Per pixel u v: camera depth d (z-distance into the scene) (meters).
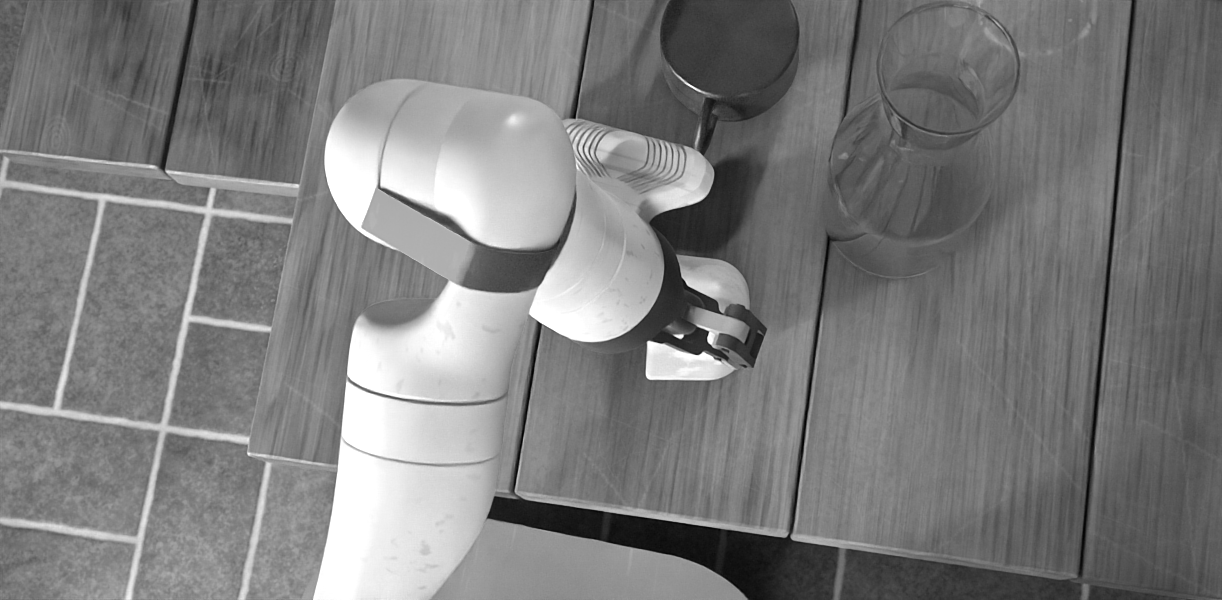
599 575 1.424
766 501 0.968
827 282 0.994
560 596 1.422
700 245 1.005
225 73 1.391
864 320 0.987
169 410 1.797
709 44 0.961
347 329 1.012
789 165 1.011
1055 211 0.991
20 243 1.853
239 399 1.793
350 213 0.639
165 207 1.848
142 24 1.408
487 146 0.603
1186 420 0.958
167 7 1.409
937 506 0.959
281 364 1.011
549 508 1.739
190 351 1.809
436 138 0.611
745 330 0.827
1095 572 0.944
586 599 1.420
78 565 1.768
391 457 0.634
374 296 1.015
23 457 1.799
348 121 0.629
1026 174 0.998
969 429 0.967
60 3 1.418
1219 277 0.975
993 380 0.972
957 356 0.977
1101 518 0.950
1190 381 0.963
